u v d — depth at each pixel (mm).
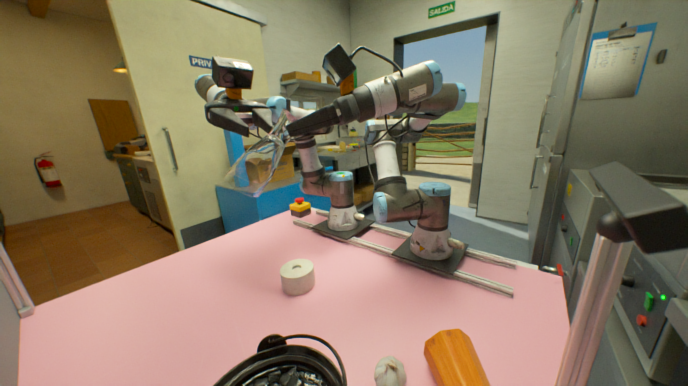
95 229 3013
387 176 656
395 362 371
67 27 3431
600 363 672
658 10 1114
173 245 2528
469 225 2757
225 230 2054
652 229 143
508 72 2444
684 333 369
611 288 218
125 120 3987
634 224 147
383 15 3004
